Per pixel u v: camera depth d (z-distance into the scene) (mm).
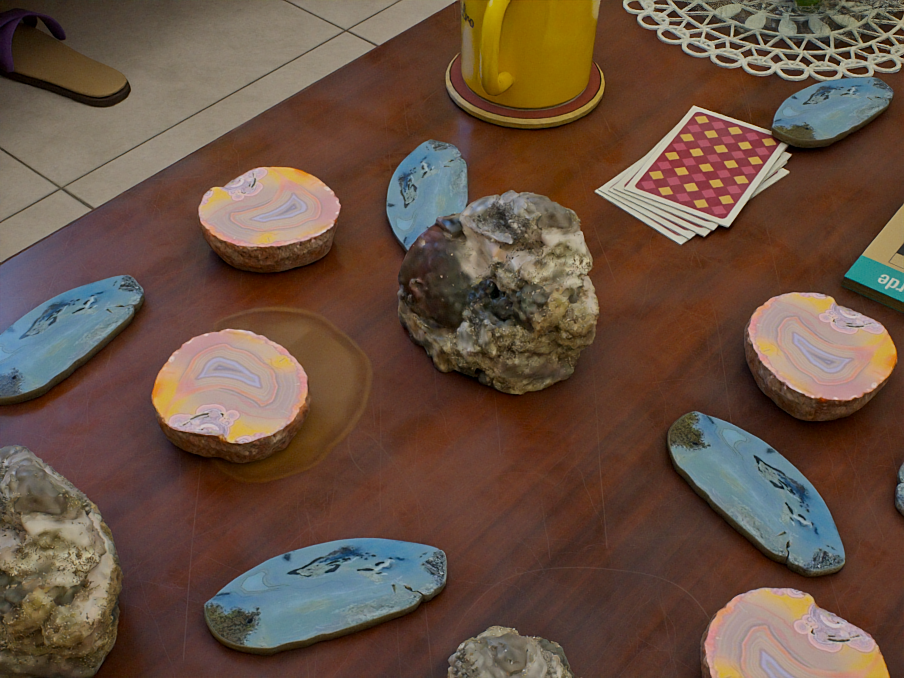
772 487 580
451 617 536
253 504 576
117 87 1576
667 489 586
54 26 1640
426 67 826
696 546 564
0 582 474
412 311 638
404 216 710
